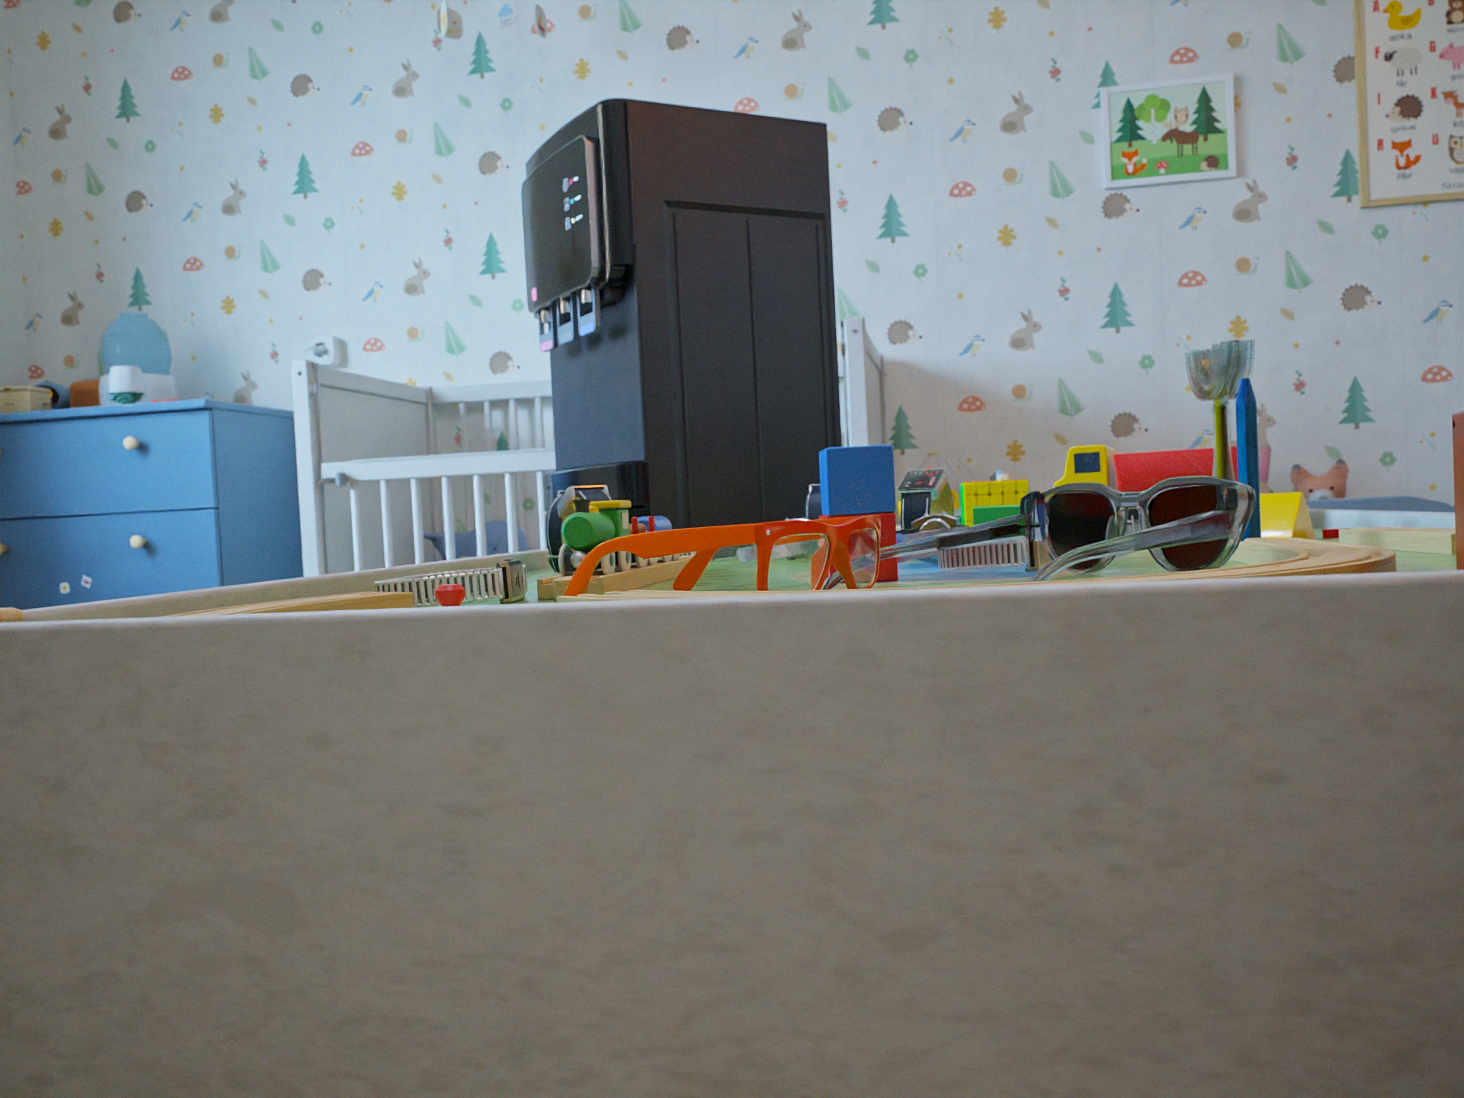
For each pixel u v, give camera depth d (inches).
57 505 120.07
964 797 14.53
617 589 28.47
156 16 134.71
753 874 15.05
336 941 16.15
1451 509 83.59
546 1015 15.64
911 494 37.91
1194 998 14.12
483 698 15.63
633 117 61.61
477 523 102.22
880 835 14.74
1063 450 118.33
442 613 15.71
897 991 14.77
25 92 138.15
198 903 16.52
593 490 37.57
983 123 118.53
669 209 62.69
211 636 16.32
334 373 108.99
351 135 130.93
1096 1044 14.35
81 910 16.87
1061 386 118.13
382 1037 16.08
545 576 39.30
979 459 119.87
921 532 33.41
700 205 63.44
